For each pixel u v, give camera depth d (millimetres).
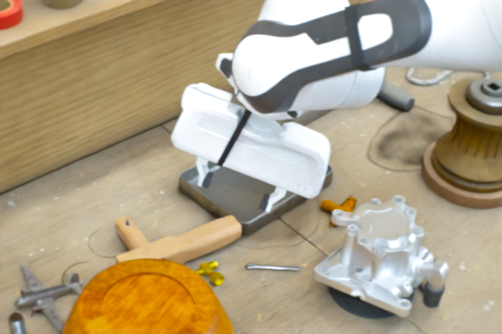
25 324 1185
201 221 1366
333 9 1021
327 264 1231
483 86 1380
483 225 1399
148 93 1490
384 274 1202
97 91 1411
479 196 1418
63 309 1211
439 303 1224
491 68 842
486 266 1327
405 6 832
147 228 1346
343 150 1524
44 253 1291
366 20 860
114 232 1335
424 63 854
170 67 1492
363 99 1025
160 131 1533
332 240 1352
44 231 1326
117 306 1033
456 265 1326
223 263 1300
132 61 1427
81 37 1331
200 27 1489
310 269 1302
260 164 1164
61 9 1154
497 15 788
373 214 1215
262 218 1346
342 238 1357
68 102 1382
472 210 1425
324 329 1215
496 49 810
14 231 1322
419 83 1690
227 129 1155
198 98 1155
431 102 1654
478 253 1348
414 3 828
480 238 1375
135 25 1391
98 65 1383
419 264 1202
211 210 1369
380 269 1186
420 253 1240
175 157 1481
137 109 1492
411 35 830
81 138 1441
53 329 1183
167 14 1424
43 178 1419
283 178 1166
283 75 934
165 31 1441
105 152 1480
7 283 1240
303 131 1162
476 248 1357
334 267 1224
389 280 1199
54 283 1247
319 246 1340
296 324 1219
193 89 1155
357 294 1199
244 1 1526
